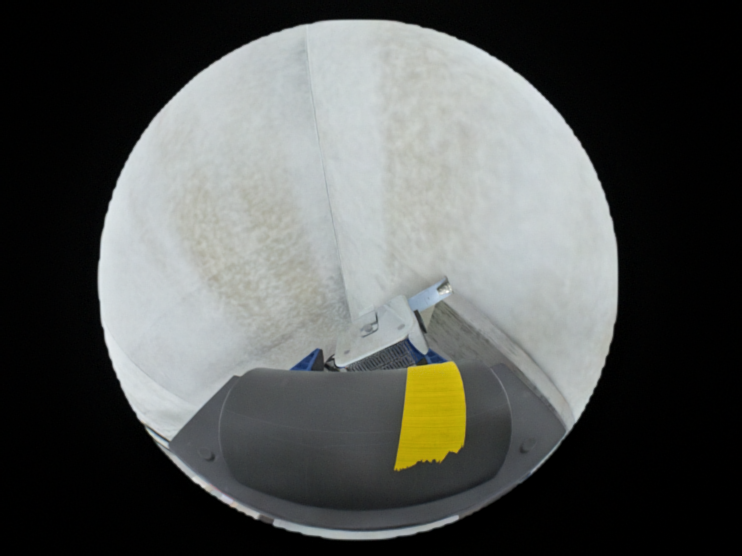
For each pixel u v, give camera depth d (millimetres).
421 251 233
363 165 233
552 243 94
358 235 339
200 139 157
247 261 324
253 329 414
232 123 175
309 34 86
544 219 93
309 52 136
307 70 170
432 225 198
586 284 70
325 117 229
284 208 314
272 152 245
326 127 242
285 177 283
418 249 236
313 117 242
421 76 95
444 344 228
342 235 390
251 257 325
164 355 269
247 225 290
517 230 120
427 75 91
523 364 135
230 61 66
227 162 210
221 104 139
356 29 61
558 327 107
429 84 98
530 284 127
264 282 371
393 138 171
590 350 62
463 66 58
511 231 125
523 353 142
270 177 268
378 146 194
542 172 75
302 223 353
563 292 96
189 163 168
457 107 98
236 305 354
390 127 164
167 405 306
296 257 386
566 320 97
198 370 358
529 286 129
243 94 150
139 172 95
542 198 87
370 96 152
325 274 459
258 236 313
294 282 417
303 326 513
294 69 158
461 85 78
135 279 171
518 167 92
